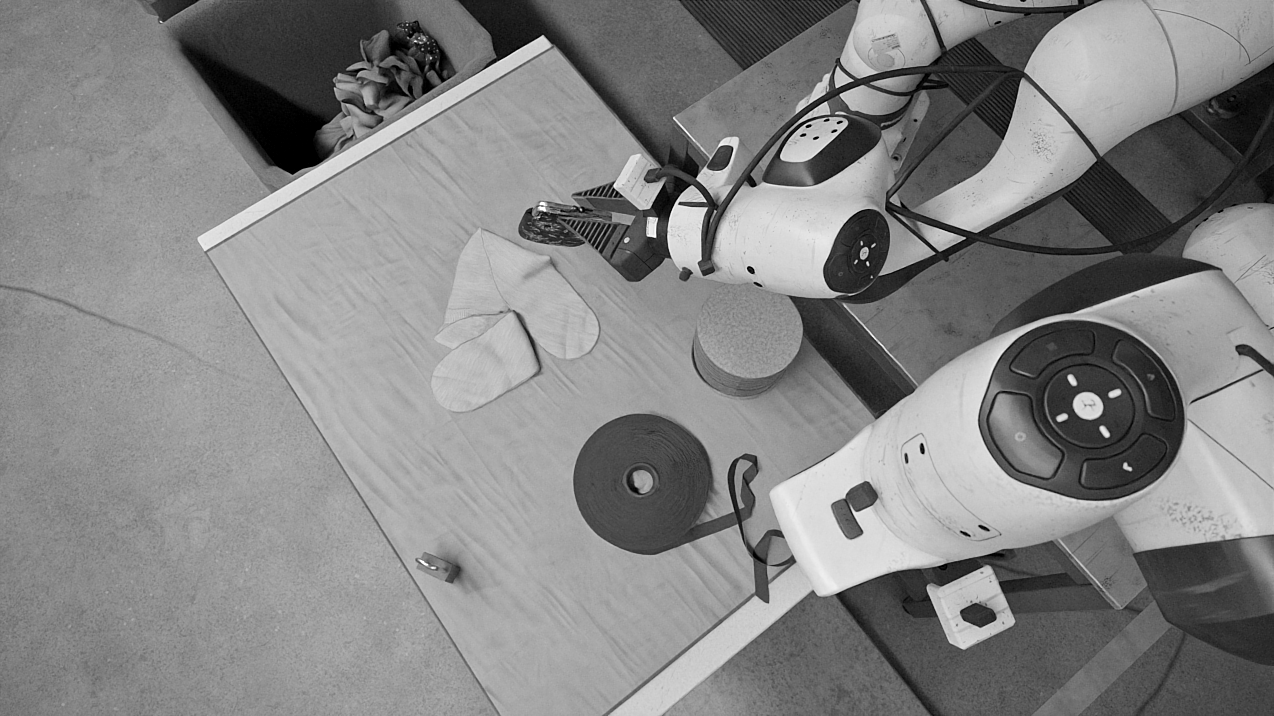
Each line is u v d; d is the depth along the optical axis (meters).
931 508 0.368
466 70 1.422
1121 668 1.786
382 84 1.625
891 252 0.741
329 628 1.790
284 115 1.766
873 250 0.654
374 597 1.813
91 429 1.929
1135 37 0.636
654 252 0.793
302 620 1.795
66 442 1.918
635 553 0.996
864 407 1.062
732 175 0.741
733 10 2.359
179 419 1.940
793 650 1.714
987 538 0.355
